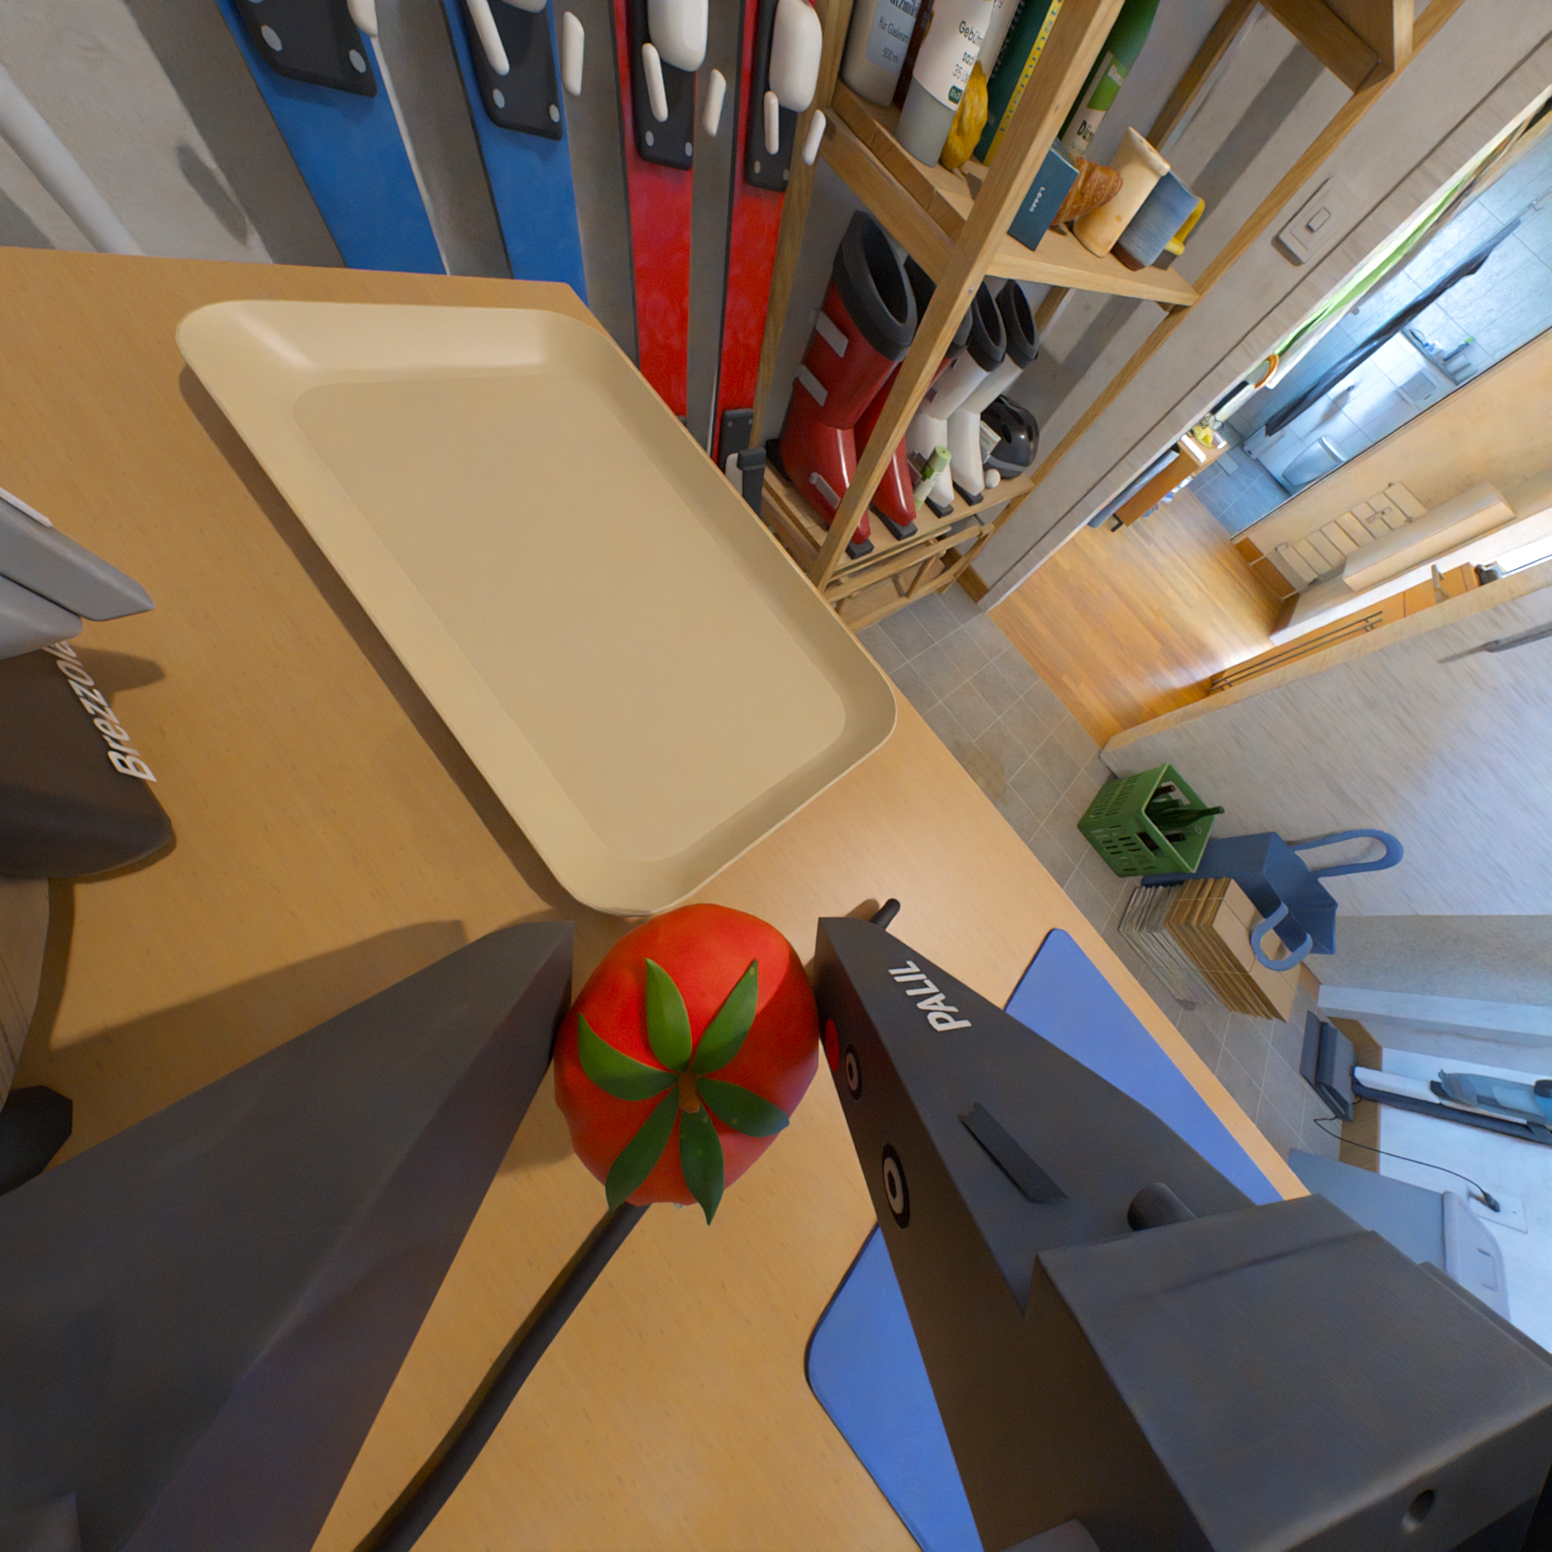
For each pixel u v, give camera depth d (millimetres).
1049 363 1260
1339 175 822
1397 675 1059
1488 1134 1277
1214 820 1456
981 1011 72
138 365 156
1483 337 3652
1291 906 1423
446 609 162
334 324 173
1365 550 2765
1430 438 2545
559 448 208
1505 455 2411
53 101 267
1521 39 668
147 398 154
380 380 186
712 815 170
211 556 143
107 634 127
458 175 383
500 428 200
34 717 86
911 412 582
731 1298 124
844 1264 136
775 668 208
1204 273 894
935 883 200
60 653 102
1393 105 757
